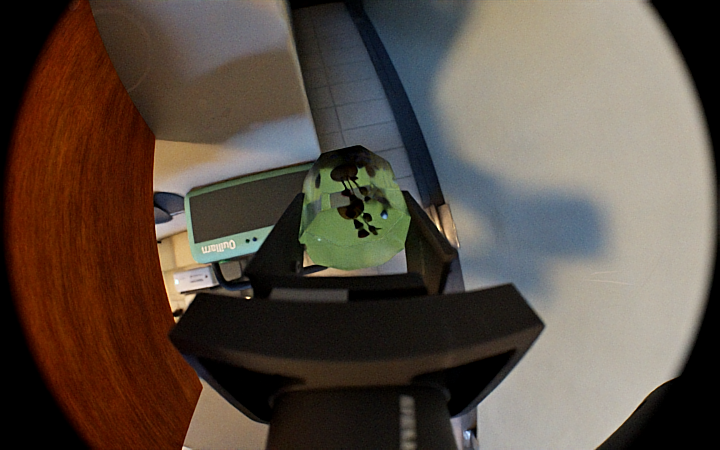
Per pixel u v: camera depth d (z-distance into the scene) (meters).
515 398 0.240
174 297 0.454
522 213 0.228
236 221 0.250
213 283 0.327
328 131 0.537
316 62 0.563
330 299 0.057
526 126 0.183
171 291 0.456
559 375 0.150
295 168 0.286
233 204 0.254
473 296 0.051
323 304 0.051
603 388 0.072
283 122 0.184
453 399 0.068
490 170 0.276
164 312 0.096
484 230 0.328
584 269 0.135
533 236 0.214
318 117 0.540
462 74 0.259
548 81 0.129
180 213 0.313
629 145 0.068
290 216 0.099
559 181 0.158
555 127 0.144
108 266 0.052
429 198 0.521
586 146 0.114
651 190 0.054
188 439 0.166
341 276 0.067
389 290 0.062
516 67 0.161
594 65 0.073
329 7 0.605
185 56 0.074
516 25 0.129
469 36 0.205
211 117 0.136
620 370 0.059
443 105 0.346
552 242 0.182
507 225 0.264
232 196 0.253
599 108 0.087
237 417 0.273
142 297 0.075
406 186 0.533
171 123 0.118
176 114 0.113
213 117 0.138
